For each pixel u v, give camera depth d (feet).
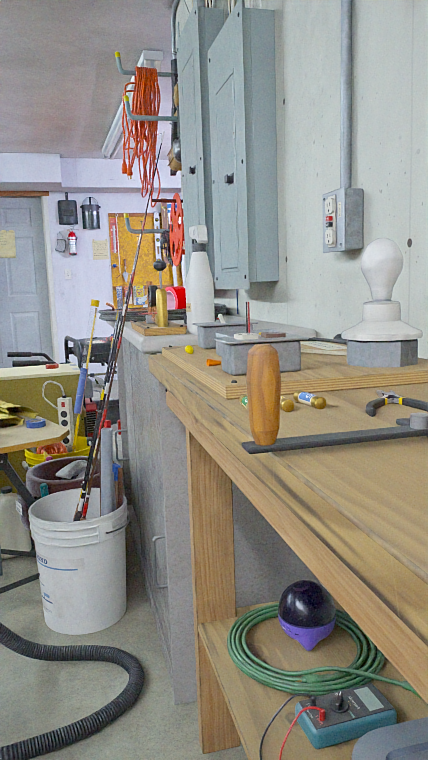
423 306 3.354
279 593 4.968
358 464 1.496
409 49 3.311
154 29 9.984
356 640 3.883
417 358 2.761
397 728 2.209
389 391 2.438
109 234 21.292
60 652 5.447
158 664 5.418
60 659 5.446
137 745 4.471
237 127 5.448
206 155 6.884
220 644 3.949
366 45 3.754
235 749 4.400
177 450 4.576
